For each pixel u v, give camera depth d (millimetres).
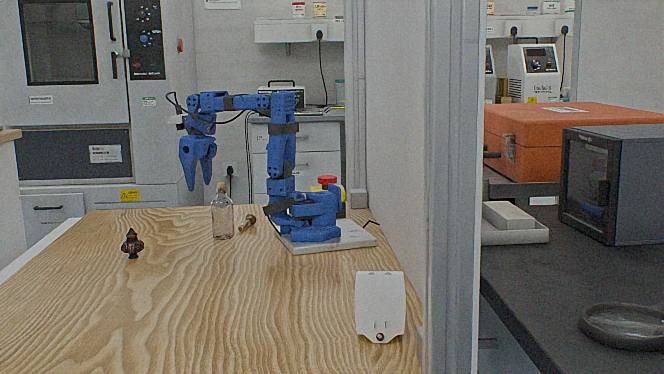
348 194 1419
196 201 3743
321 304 864
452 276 619
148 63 3045
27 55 3009
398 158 999
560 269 783
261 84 3938
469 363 629
